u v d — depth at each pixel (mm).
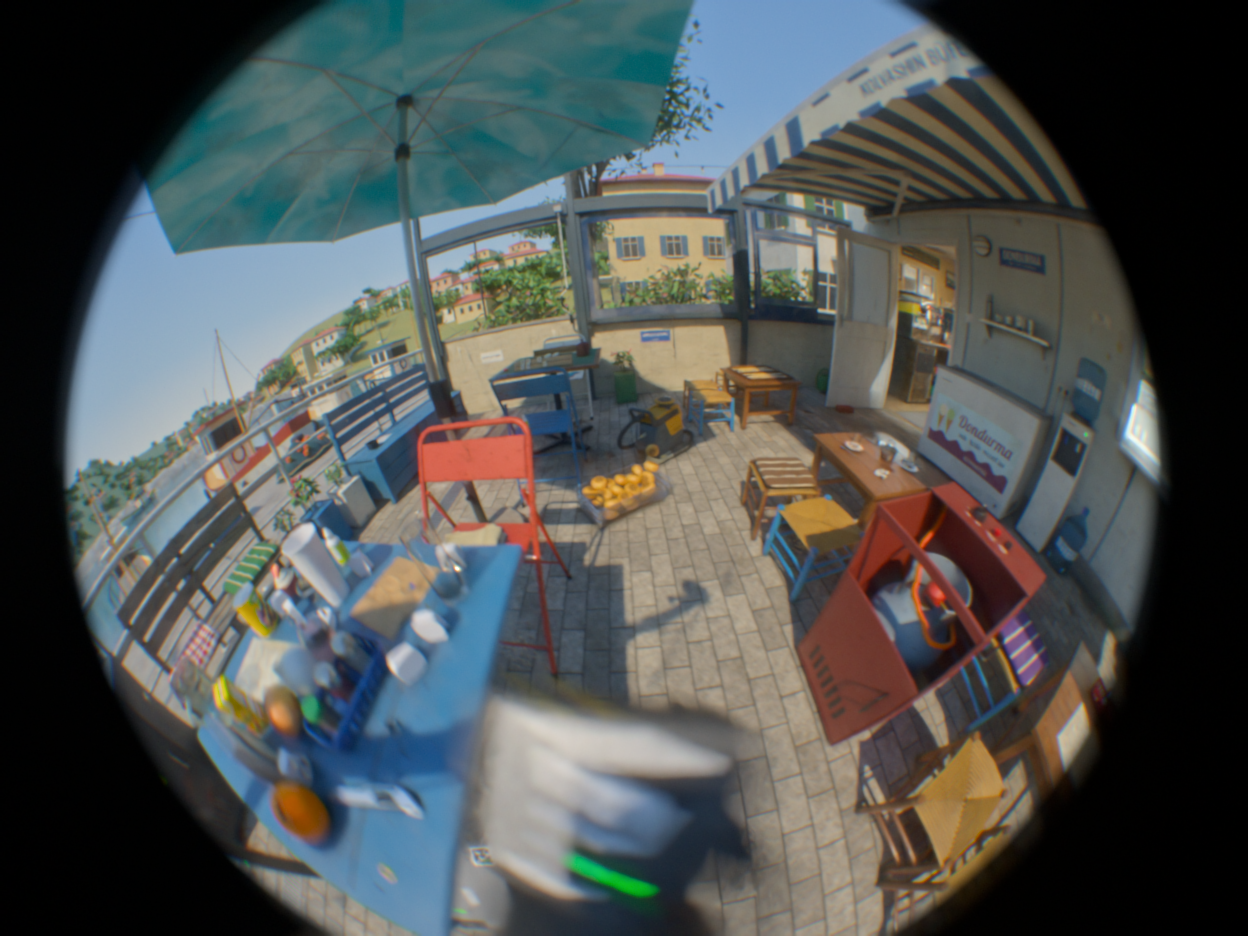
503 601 464
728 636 1044
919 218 1363
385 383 2412
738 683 866
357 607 422
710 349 3480
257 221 494
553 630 1156
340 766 170
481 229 2607
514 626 1176
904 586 562
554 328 3356
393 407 2547
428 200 1377
